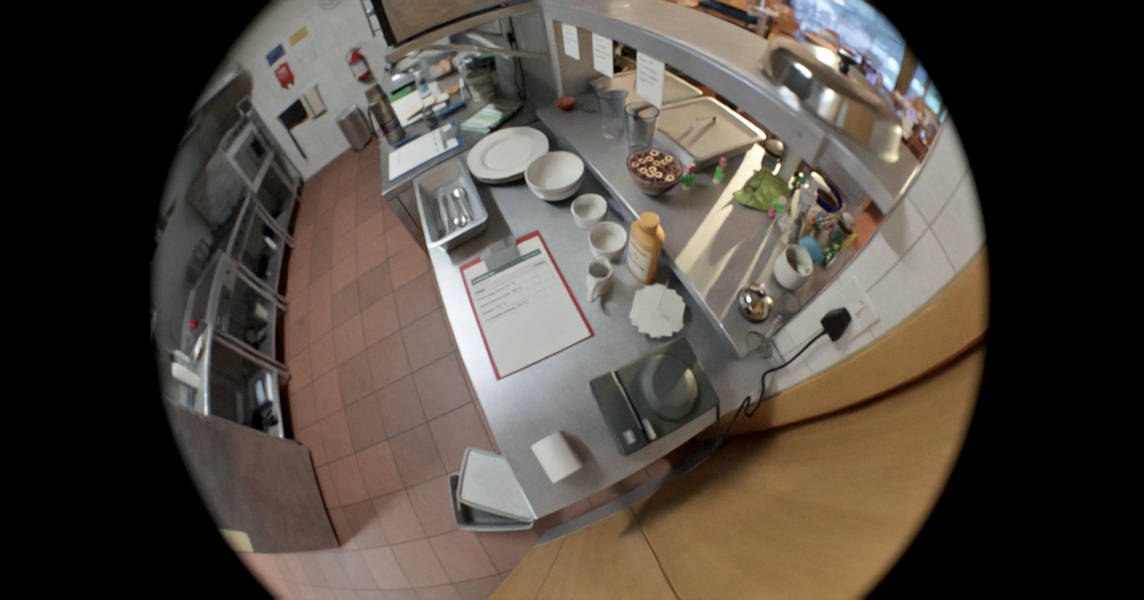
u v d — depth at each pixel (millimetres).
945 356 153
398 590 992
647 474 1288
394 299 1859
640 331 653
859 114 190
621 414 496
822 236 645
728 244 659
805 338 481
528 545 1167
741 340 558
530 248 795
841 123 217
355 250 2118
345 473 1348
